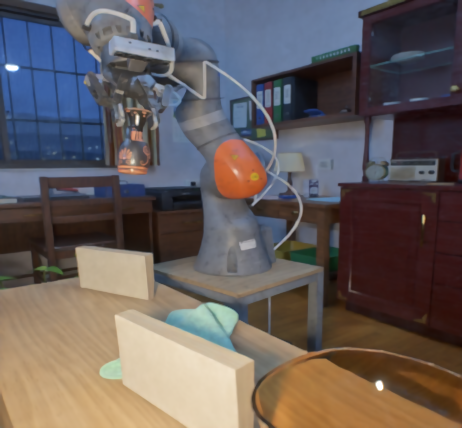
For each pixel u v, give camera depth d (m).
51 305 0.718
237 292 1.019
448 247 1.653
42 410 0.405
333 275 2.267
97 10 0.599
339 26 2.454
